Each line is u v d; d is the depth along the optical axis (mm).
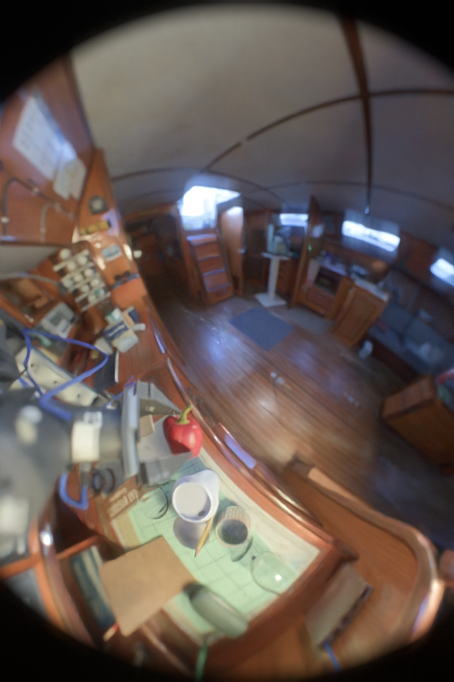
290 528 101
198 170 459
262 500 160
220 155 326
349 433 811
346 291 1523
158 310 2240
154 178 381
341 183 435
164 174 381
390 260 925
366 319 1202
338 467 615
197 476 140
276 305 2319
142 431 243
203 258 1838
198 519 79
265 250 2264
